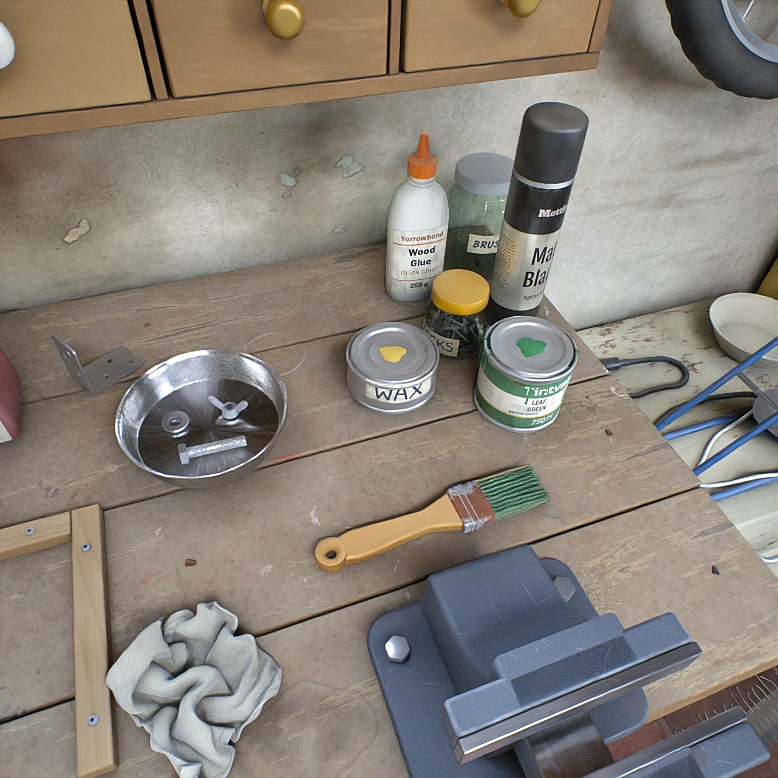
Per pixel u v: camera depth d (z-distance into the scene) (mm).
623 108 795
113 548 497
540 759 351
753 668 450
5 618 457
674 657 330
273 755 402
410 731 402
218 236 723
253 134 653
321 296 721
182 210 685
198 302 706
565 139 517
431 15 453
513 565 421
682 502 544
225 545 502
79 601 453
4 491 530
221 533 509
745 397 988
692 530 525
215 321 685
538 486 537
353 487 544
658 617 345
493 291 659
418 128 715
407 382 581
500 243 620
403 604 473
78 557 476
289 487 542
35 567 484
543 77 724
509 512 522
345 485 545
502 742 309
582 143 532
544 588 408
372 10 436
